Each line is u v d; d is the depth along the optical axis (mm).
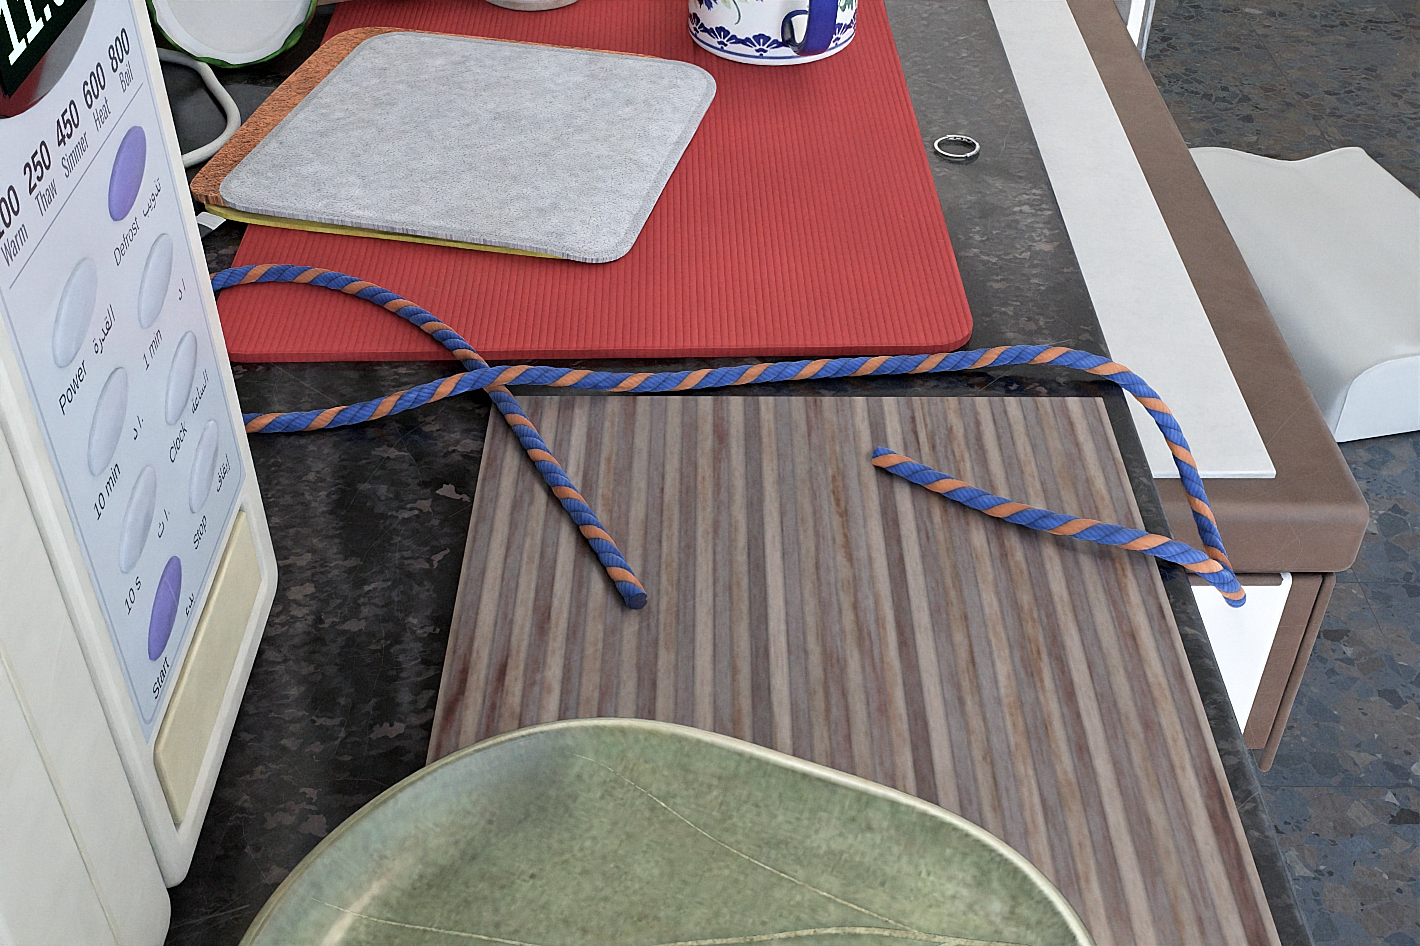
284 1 765
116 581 331
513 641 458
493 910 375
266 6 765
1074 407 549
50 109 297
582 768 406
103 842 325
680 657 454
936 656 454
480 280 609
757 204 656
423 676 451
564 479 506
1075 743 429
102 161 323
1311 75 2855
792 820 395
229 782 420
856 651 456
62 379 303
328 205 637
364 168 661
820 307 595
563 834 393
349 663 455
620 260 621
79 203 311
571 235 620
